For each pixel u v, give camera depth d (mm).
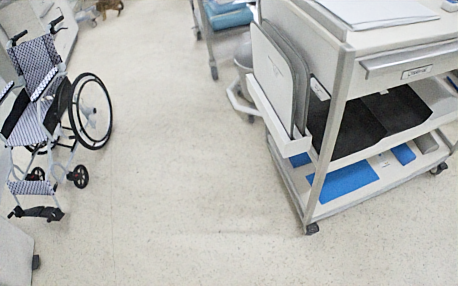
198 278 1070
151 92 1919
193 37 2353
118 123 1763
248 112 1502
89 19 2933
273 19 720
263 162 1397
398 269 929
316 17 494
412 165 1047
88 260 1172
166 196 1352
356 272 970
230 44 2178
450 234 952
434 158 1042
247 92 1513
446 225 984
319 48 526
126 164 1525
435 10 511
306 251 1073
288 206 1220
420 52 449
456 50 446
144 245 1197
